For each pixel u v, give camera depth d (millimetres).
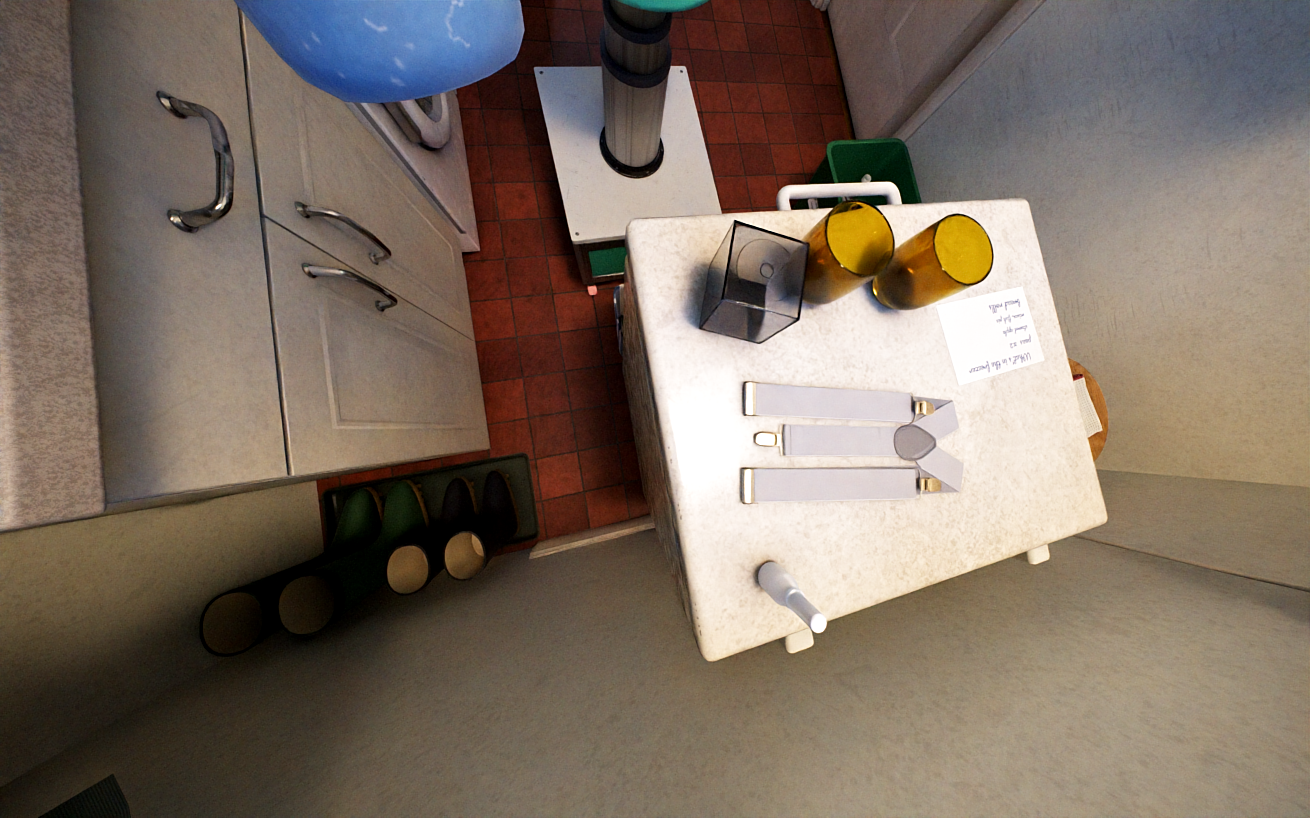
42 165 213
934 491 357
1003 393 402
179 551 651
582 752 340
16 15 213
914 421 371
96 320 244
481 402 913
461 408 786
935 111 1064
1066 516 404
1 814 397
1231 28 580
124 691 557
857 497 343
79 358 215
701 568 312
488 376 1077
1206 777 235
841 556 341
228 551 729
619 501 1120
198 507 691
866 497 345
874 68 1308
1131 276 733
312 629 647
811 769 286
